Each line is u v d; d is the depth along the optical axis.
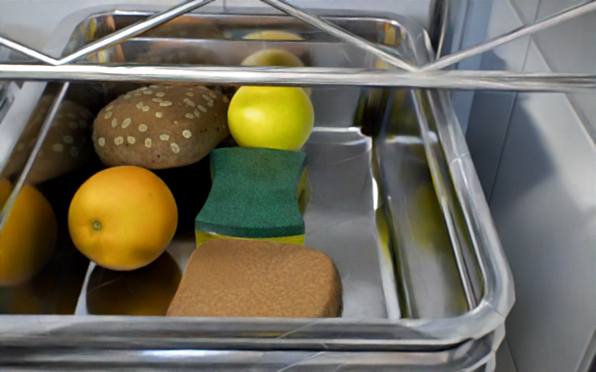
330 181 0.543
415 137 0.469
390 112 0.547
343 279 0.462
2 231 0.373
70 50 0.502
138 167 0.450
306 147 0.578
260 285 0.389
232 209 0.466
